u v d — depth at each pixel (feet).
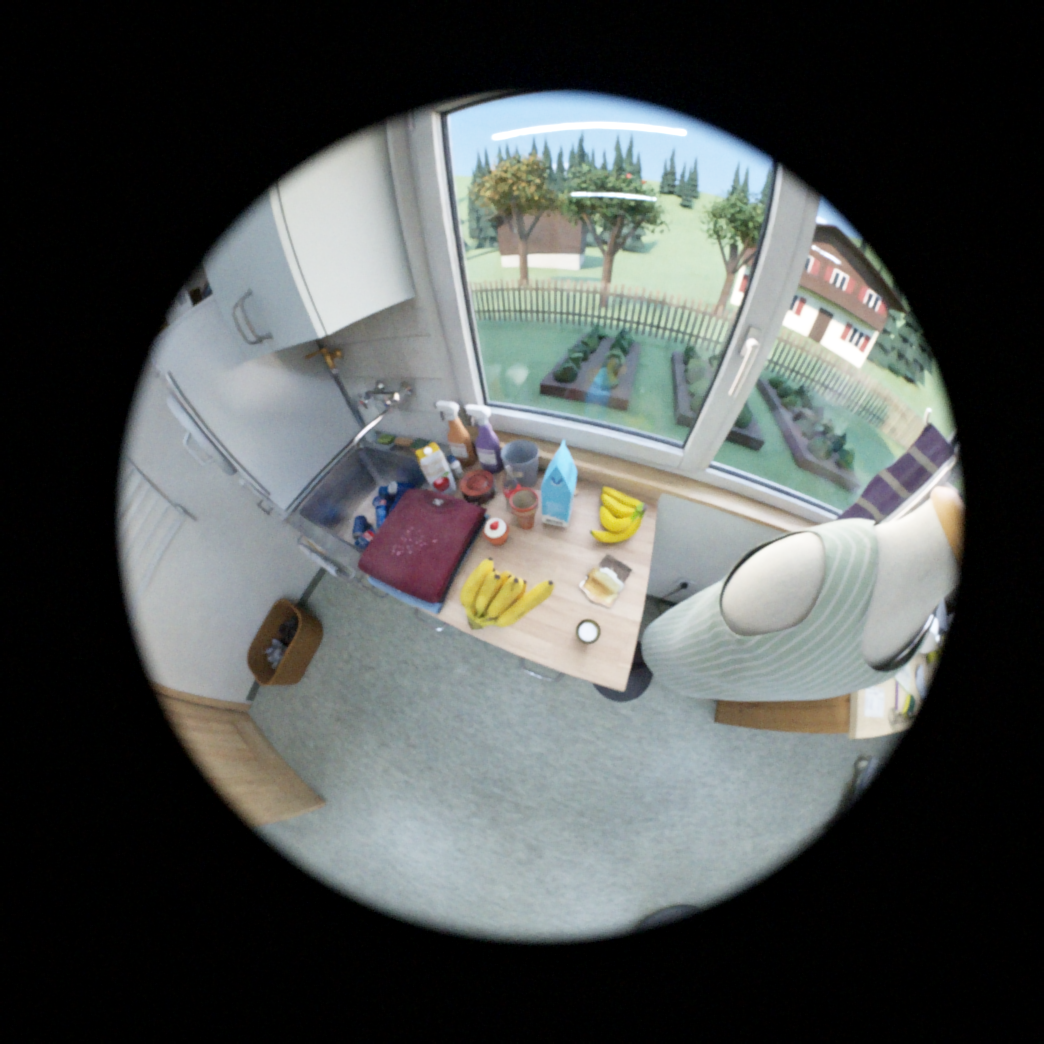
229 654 2.872
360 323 2.094
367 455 3.609
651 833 2.365
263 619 3.733
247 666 3.262
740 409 1.745
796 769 2.429
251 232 0.487
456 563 2.102
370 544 2.082
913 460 0.698
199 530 2.335
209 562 2.556
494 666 4.250
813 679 0.617
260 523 3.524
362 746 3.218
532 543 2.397
